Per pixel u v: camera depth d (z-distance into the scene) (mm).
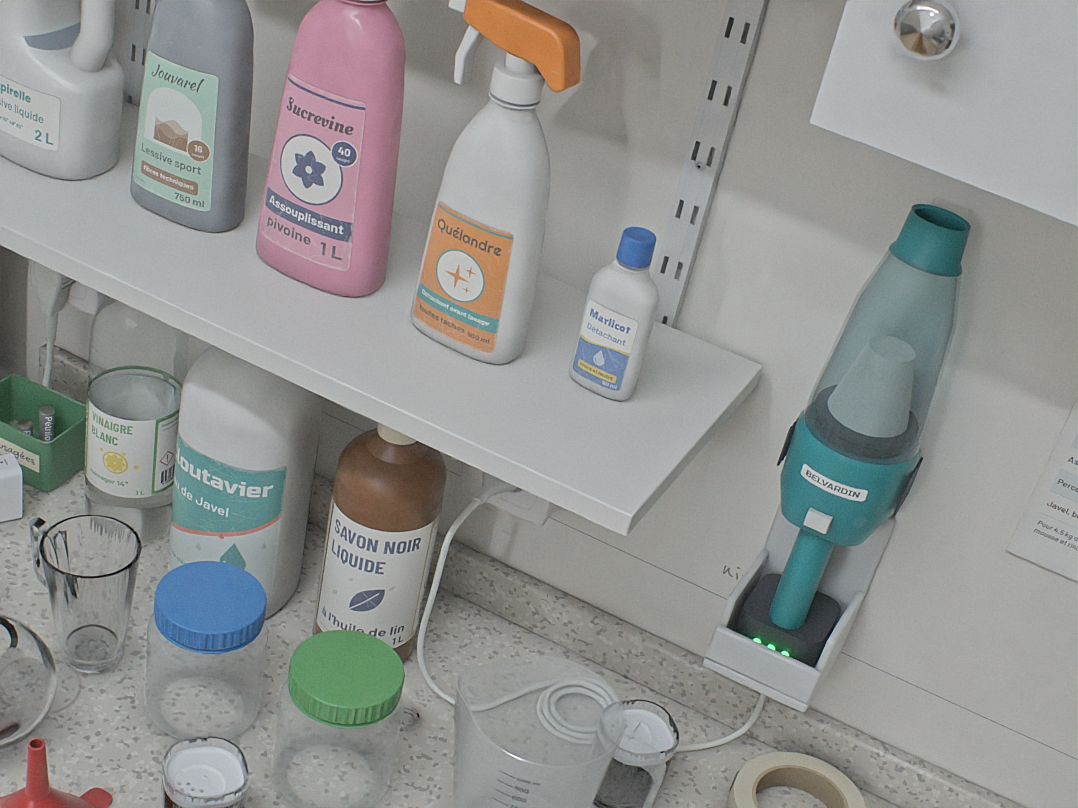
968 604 1256
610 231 1252
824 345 1211
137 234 1214
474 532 1459
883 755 1340
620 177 1226
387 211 1170
